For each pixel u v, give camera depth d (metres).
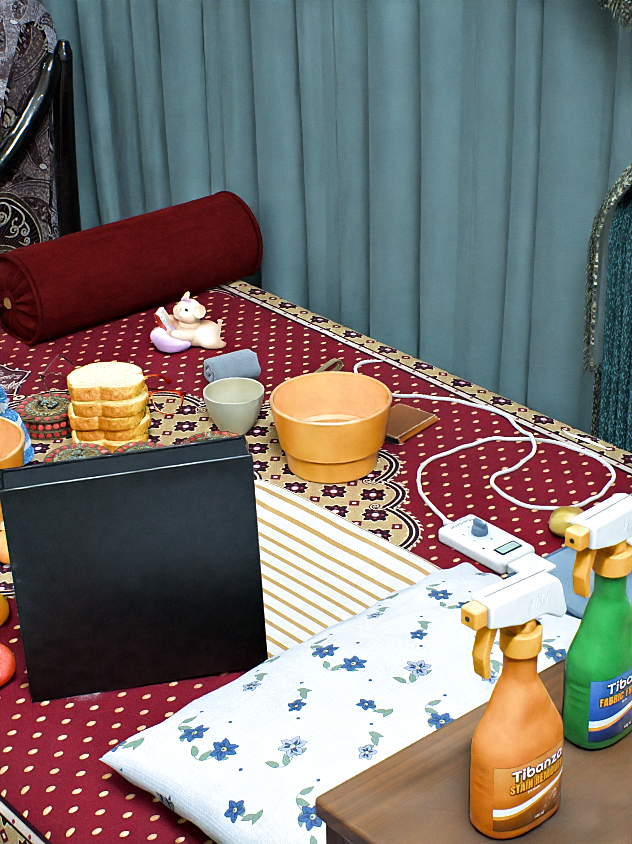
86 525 1.962
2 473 1.966
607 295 2.608
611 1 2.377
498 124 2.764
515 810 1.306
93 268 3.036
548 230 2.704
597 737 1.409
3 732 2.008
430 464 2.594
